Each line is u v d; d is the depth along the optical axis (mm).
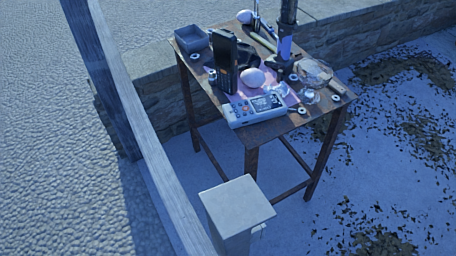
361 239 1244
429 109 1770
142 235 1305
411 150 1559
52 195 1440
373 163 1515
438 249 1169
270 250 1241
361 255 1194
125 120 1339
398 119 1718
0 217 1339
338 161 1535
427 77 1991
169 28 2490
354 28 1813
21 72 2206
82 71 2146
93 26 962
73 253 1235
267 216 596
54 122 1797
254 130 782
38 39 2557
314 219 1328
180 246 1263
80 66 2192
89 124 1774
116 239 1290
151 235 1306
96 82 1124
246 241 666
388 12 1882
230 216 589
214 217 584
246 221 584
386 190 1403
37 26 2754
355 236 1254
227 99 862
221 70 816
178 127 1653
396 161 1516
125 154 1571
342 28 1762
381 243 1216
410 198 1362
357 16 1744
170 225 1330
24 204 1399
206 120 1471
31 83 2092
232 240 609
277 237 1280
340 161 1534
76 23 920
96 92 1214
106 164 1572
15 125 1794
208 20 2554
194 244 260
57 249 1244
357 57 2069
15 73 2205
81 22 928
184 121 1643
